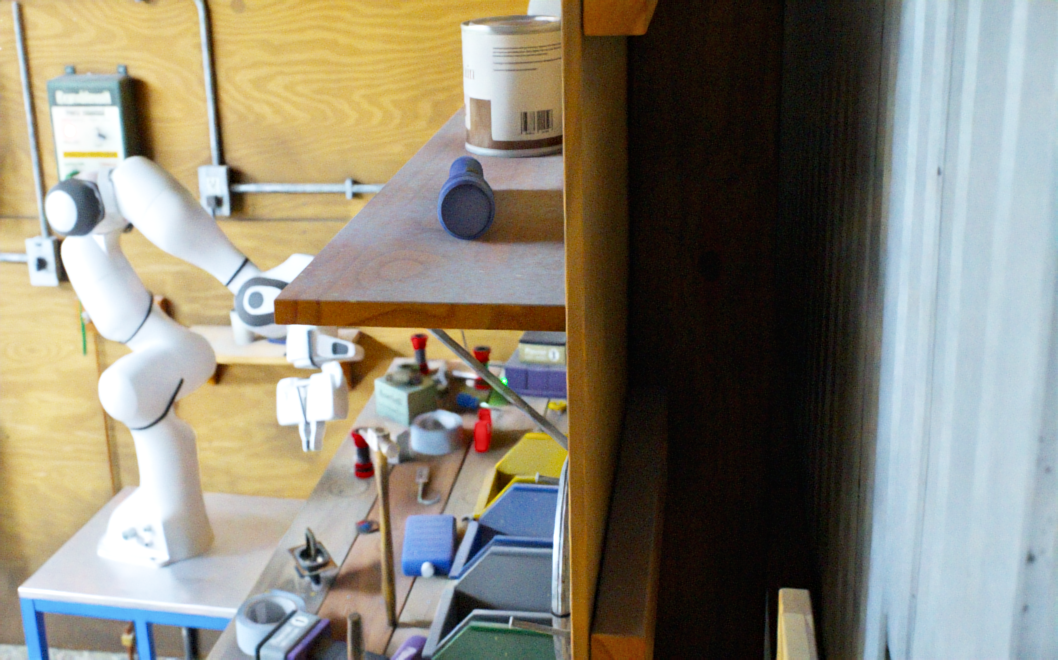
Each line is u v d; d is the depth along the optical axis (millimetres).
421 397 2868
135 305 2422
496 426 2847
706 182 1230
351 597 2207
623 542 1002
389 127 3153
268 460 3468
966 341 528
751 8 1179
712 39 1193
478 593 1697
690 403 1295
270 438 3448
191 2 3150
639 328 1282
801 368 1458
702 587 1349
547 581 1676
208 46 3157
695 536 1334
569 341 830
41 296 3447
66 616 3722
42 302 3451
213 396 3442
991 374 491
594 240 888
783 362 1703
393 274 921
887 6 783
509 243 983
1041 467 428
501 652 1515
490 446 2752
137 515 2489
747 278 1249
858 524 887
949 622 556
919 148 661
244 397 3427
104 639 3718
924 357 659
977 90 534
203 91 3209
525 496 1843
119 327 2420
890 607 738
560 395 2963
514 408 2936
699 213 1240
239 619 2065
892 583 731
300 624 1990
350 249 984
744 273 1249
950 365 577
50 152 3325
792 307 1639
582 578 875
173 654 3696
